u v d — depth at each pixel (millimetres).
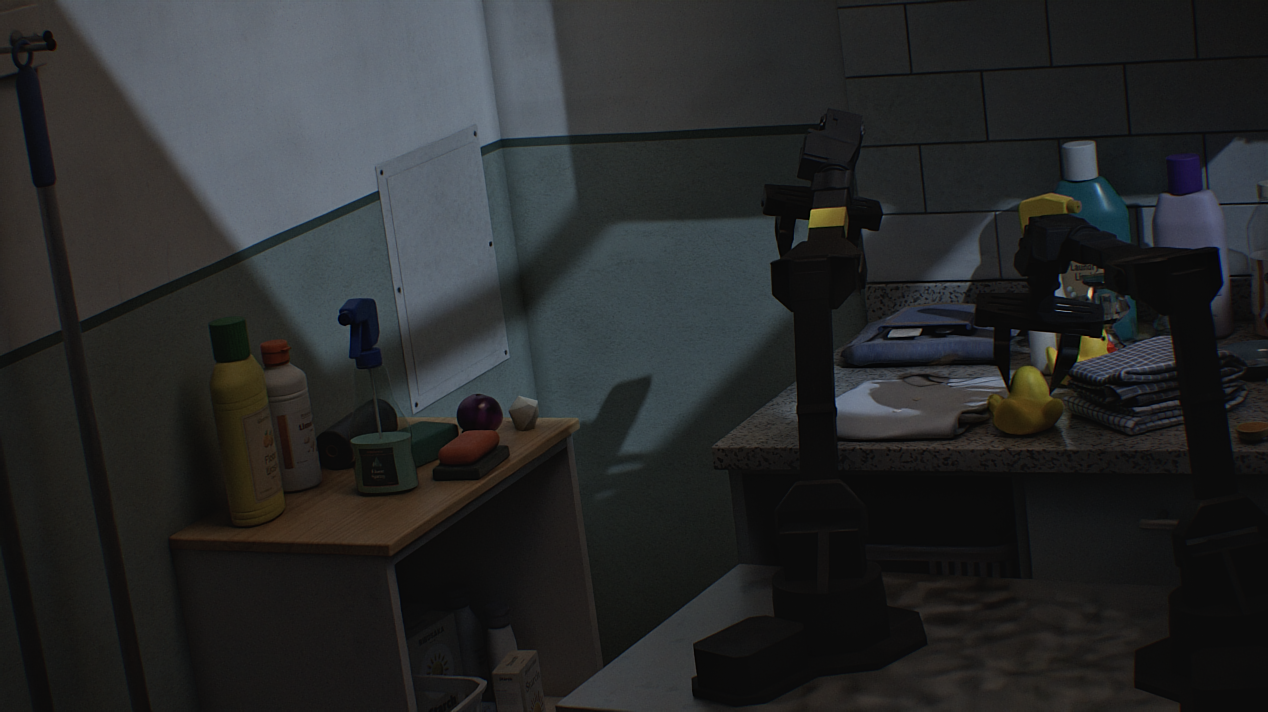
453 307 3751
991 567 3305
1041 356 3313
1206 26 3388
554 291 3925
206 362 3196
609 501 3988
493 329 3860
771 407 3337
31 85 2739
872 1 3573
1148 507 2999
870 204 3275
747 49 3684
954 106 3566
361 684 3062
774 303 3777
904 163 3620
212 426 3207
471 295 3799
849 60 3611
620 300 3882
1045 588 3013
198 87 3183
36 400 2895
